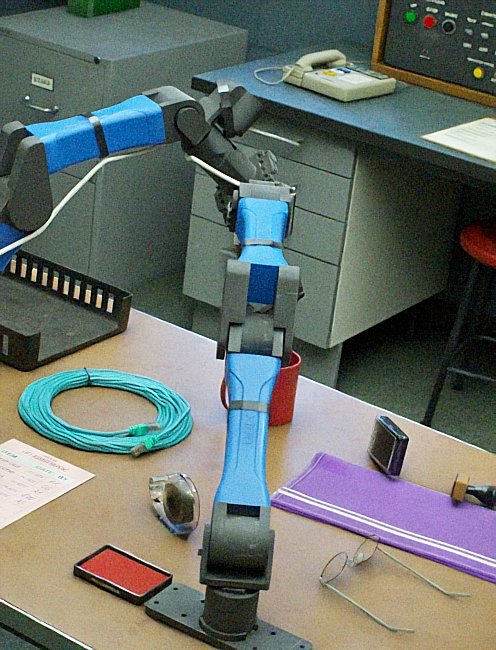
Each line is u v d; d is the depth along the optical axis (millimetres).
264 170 2384
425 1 4219
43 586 2007
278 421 2465
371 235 4178
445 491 2343
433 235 4476
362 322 4295
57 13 4760
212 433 2423
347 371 4429
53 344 2631
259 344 2018
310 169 4055
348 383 4361
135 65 4447
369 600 2061
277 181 4122
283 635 1949
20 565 2043
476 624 2040
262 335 2018
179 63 4609
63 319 2724
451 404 4316
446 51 4222
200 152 2328
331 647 1959
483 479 2389
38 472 2256
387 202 4191
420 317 4765
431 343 4666
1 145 2230
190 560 2099
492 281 4600
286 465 2359
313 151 4036
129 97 4472
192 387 2556
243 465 1945
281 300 2013
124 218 4634
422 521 2252
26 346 2515
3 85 4610
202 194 4271
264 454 1958
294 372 2445
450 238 4572
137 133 2260
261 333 2018
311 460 2382
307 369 4310
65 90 4482
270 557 1917
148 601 1982
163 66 4552
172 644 1927
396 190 4210
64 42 4473
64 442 2337
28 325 2687
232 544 1903
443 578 2129
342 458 2398
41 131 2210
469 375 4083
